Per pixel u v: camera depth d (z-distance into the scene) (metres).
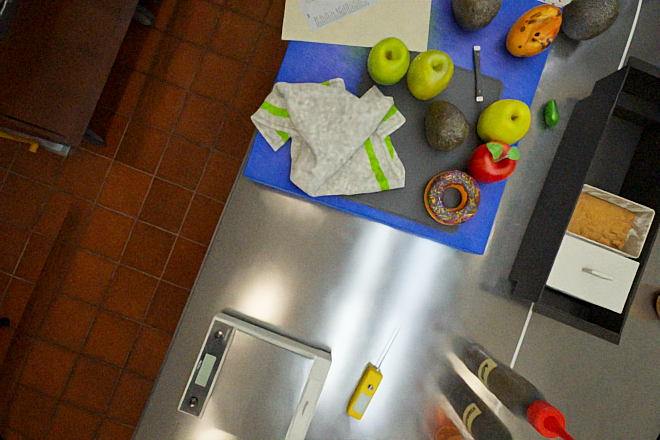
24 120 0.981
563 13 0.533
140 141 1.384
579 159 0.492
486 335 0.540
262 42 1.408
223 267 0.541
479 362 0.490
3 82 0.888
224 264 0.541
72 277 1.356
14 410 1.330
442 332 0.540
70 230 1.364
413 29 0.510
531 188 0.552
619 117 0.553
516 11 0.513
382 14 0.511
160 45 1.404
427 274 0.544
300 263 0.543
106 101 1.391
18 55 0.900
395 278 0.543
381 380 0.518
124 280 1.358
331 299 0.540
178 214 1.372
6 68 0.882
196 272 1.362
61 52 1.014
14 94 0.928
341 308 0.540
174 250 1.365
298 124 0.455
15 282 1.354
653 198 0.487
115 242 1.364
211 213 1.373
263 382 0.487
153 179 1.378
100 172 1.377
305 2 0.510
